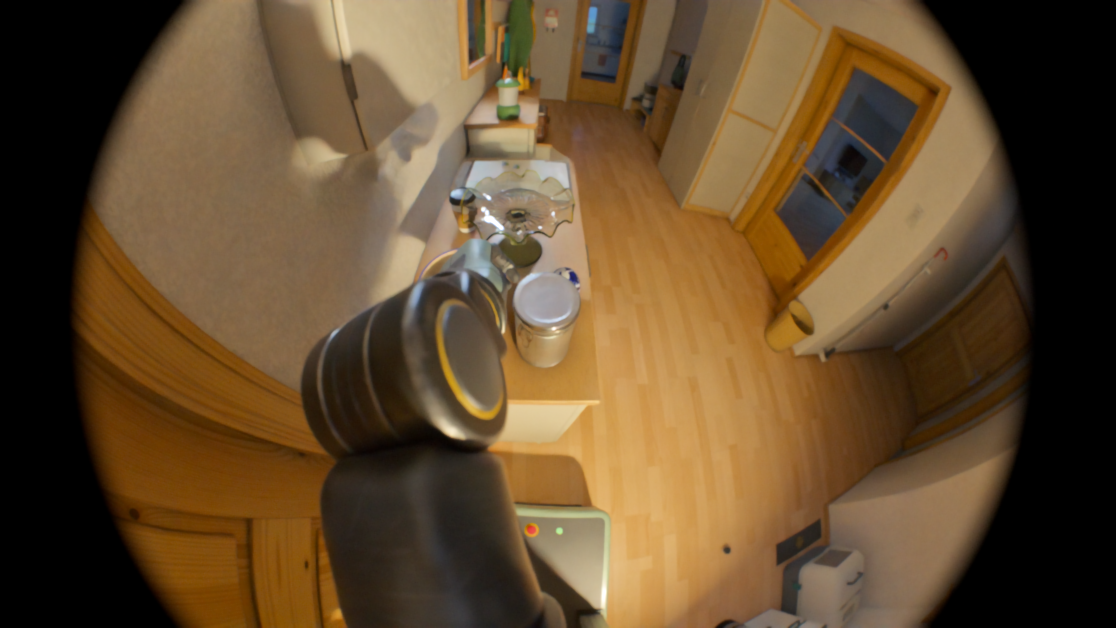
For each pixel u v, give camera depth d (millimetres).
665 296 1699
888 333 1341
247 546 131
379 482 59
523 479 1093
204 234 96
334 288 302
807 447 1187
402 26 178
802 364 1512
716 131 1577
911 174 464
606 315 1581
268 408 168
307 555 232
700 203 2182
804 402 1354
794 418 1294
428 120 523
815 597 485
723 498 1061
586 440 1208
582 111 3544
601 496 1073
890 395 1389
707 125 1662
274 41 79
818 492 1019
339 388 71
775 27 759
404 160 455
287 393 196
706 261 1931
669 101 2428
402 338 69
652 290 1715
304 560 220
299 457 292
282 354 206
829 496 990
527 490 1068
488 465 77
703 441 1224
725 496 1066
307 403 73
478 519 62
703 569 866
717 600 759
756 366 1479
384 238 430
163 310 57
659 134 2804
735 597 752
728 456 1180
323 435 73
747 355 1517
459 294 108
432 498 56
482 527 61
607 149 2793
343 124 184
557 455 1162
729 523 987
